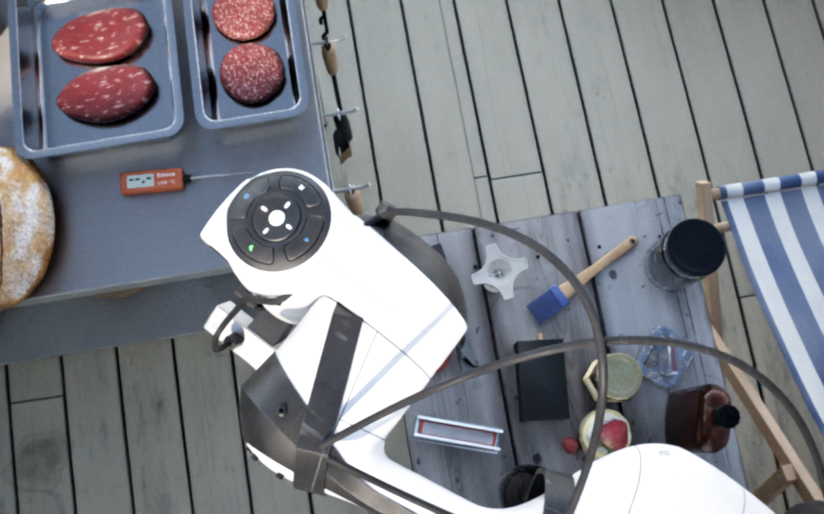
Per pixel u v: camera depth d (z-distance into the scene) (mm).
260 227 548
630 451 578
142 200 1360
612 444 1245
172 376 2175
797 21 2392
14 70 1338
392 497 557
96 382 2172
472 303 1356
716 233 1243
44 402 2159
